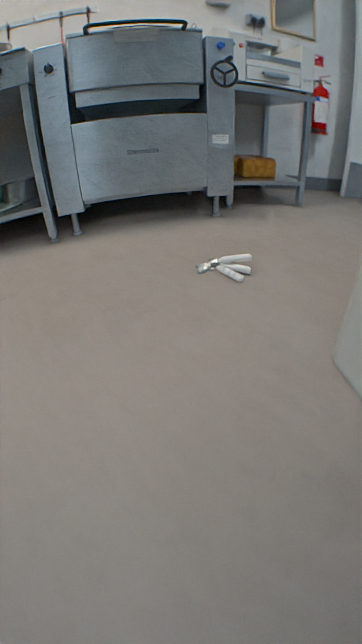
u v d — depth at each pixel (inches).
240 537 11.58
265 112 61.60
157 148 41.04
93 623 7.76
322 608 7.84
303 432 16.42
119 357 22.64
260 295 29.50
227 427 17.20
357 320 17.27
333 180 81.22
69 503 12.99
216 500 13.37
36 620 7.30
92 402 18.97
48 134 34.54
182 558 10.82
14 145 53.55
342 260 36.92
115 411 18.38
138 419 17.87
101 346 23.75
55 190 40.67
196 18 43.36
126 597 9.06
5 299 31.05
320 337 23.75
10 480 13.64
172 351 23.07
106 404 18.85
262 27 46.02
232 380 20.37
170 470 14.94
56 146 36.18
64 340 24.49
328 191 82.52
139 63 30.77
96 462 15.25
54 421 17.53
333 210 60.81
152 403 18.92
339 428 16.31
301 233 45.58
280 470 14.51
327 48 51.22
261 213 55.17
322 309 27.19
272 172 58.67
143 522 12.40
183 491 13.88
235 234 44.57
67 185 40.79
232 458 15.42
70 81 30.08
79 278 34.10
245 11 43.02
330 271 34.02
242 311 27.25
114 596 9.05
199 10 41.87
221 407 18.49
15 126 50.60
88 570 10.03
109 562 10.50
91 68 29.50
